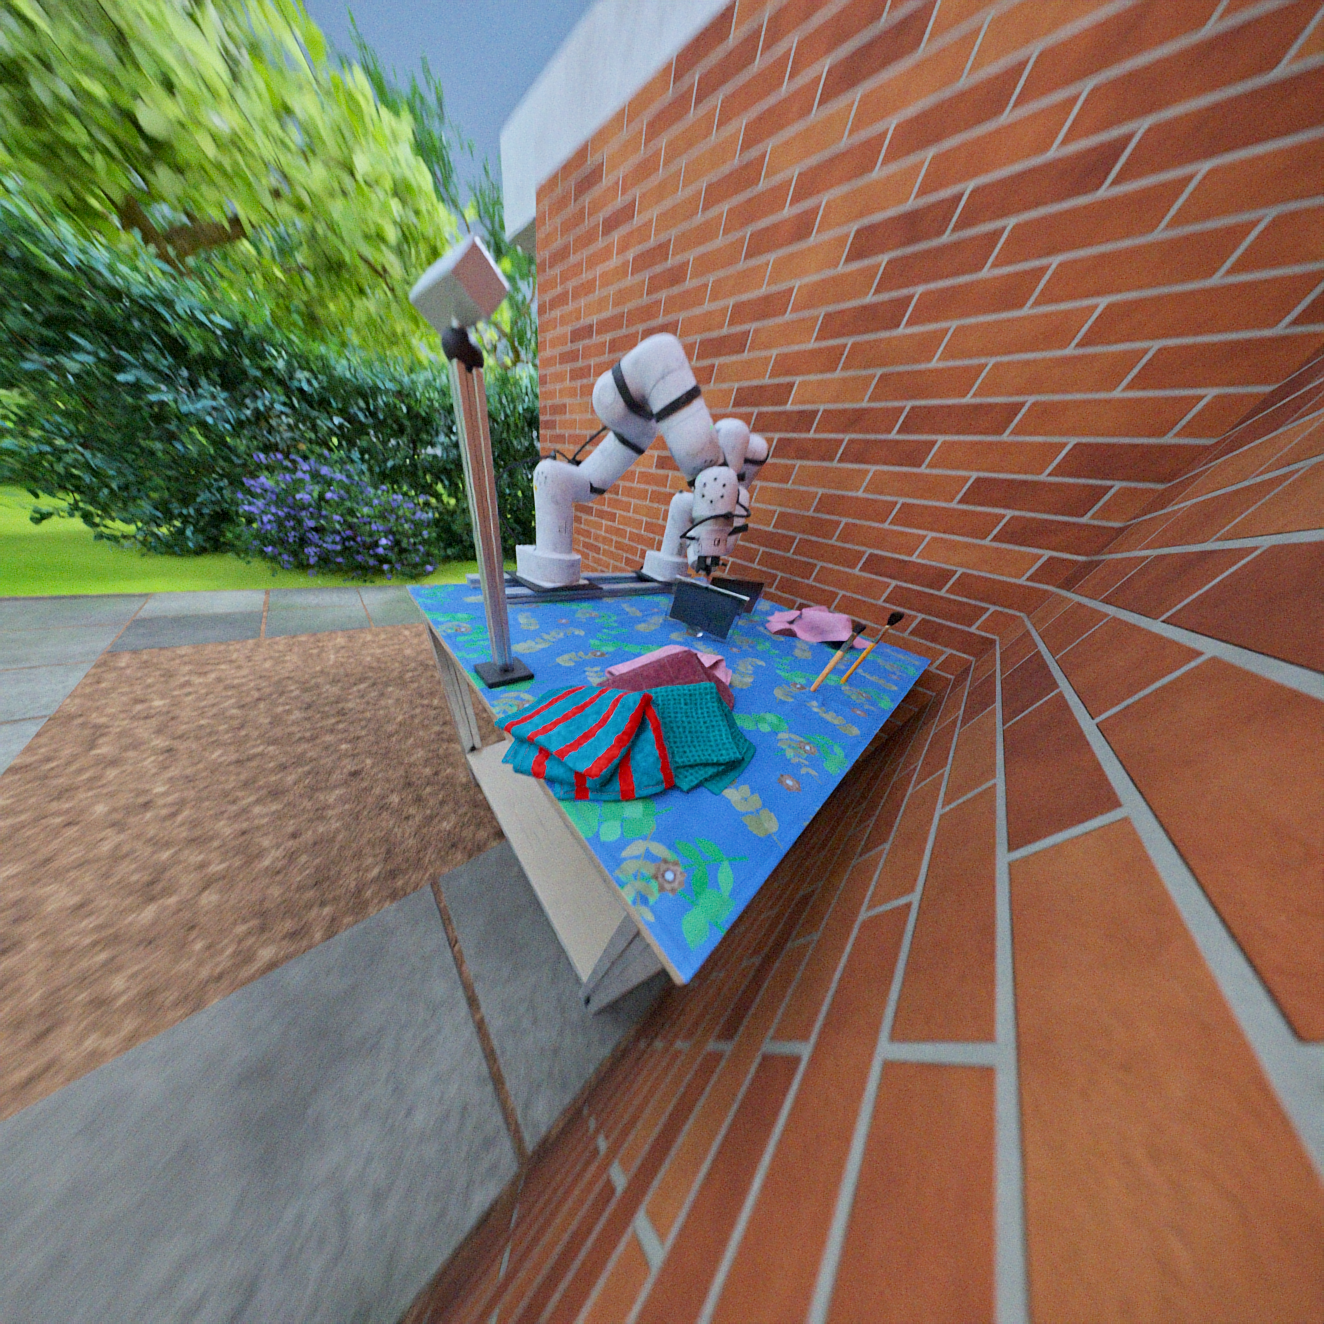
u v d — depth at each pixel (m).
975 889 0.180
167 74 3.629
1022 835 0.182
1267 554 0.196
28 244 1.477
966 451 0.699
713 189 0.886
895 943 0.201
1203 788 0.122
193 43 3.038
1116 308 0.531
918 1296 0.083
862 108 0.657
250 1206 0.450
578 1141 0.416
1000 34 0.530
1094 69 0.487
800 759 0.376
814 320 0.816
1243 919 0.088
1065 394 0.590
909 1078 0.129
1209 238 0.466
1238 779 0.115
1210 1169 0.065
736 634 0.734
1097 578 0.455
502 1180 0.498
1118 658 0.244
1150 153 0.477
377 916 0.751
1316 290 0.430
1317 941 0.075
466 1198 0.481
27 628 1.403
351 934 0.716
